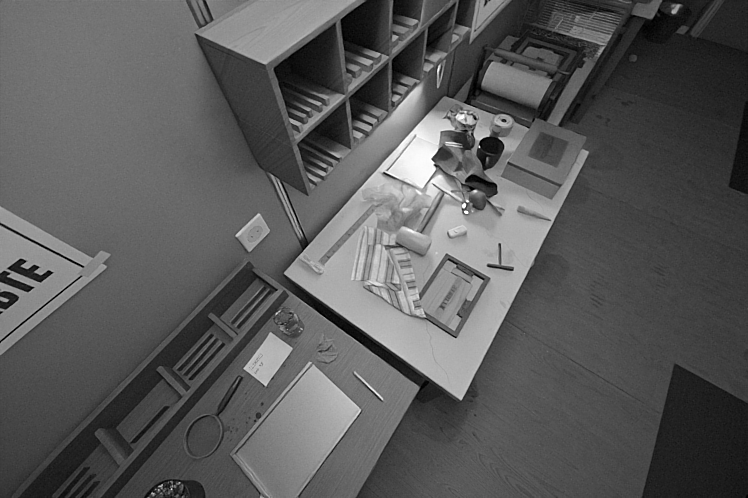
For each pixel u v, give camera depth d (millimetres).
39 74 382
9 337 494
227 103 604
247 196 772
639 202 2171
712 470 1427
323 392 760
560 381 1638
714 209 2120
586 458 1474
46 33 370
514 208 1150
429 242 1026
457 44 964
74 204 479
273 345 820
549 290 1884
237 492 671
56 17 370
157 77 486
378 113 791
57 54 386
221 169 668
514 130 1349
